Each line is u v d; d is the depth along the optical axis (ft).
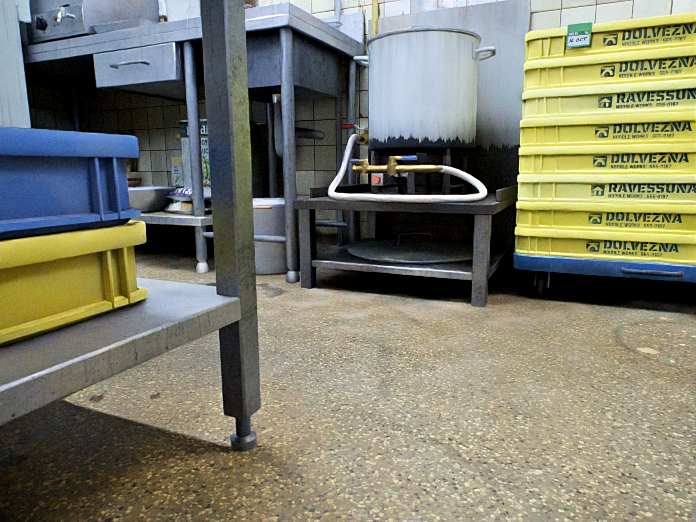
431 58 4.450
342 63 6.238
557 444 2.059
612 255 3.989
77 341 1.405
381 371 2.813
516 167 5.481
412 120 4.570
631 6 4.886
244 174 1.851
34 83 7.508
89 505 1.702
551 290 4.647
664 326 3.576
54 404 2.440
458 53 4.502
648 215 3.842
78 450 2.037
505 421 2.249
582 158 3.969
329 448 2.040
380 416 2.301
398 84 4.568
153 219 5.678
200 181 5.365
